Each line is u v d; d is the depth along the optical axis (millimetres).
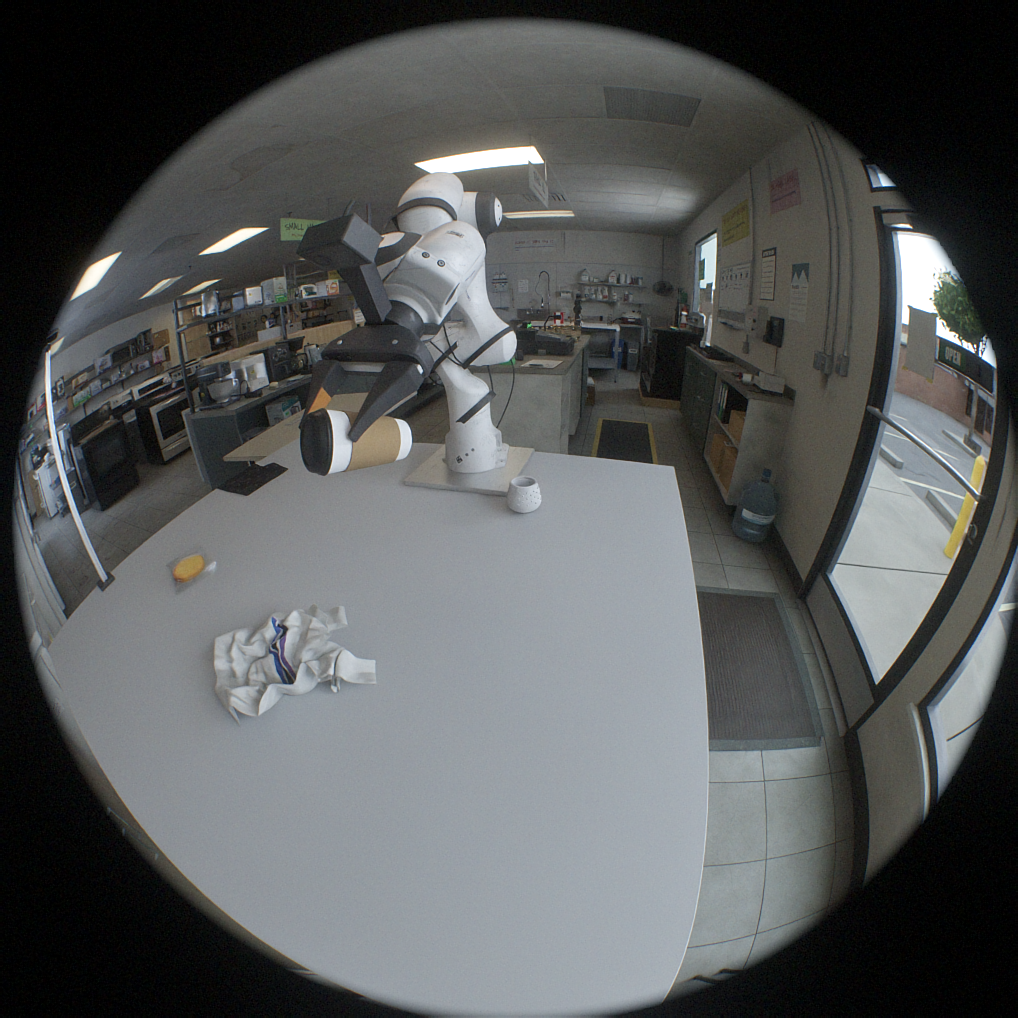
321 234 257
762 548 2228
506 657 549
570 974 176
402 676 517
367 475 1083
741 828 893
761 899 619
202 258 3589
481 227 671
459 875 288
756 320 2412
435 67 926
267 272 6995
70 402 3468
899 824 440
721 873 765
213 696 445
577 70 1004
